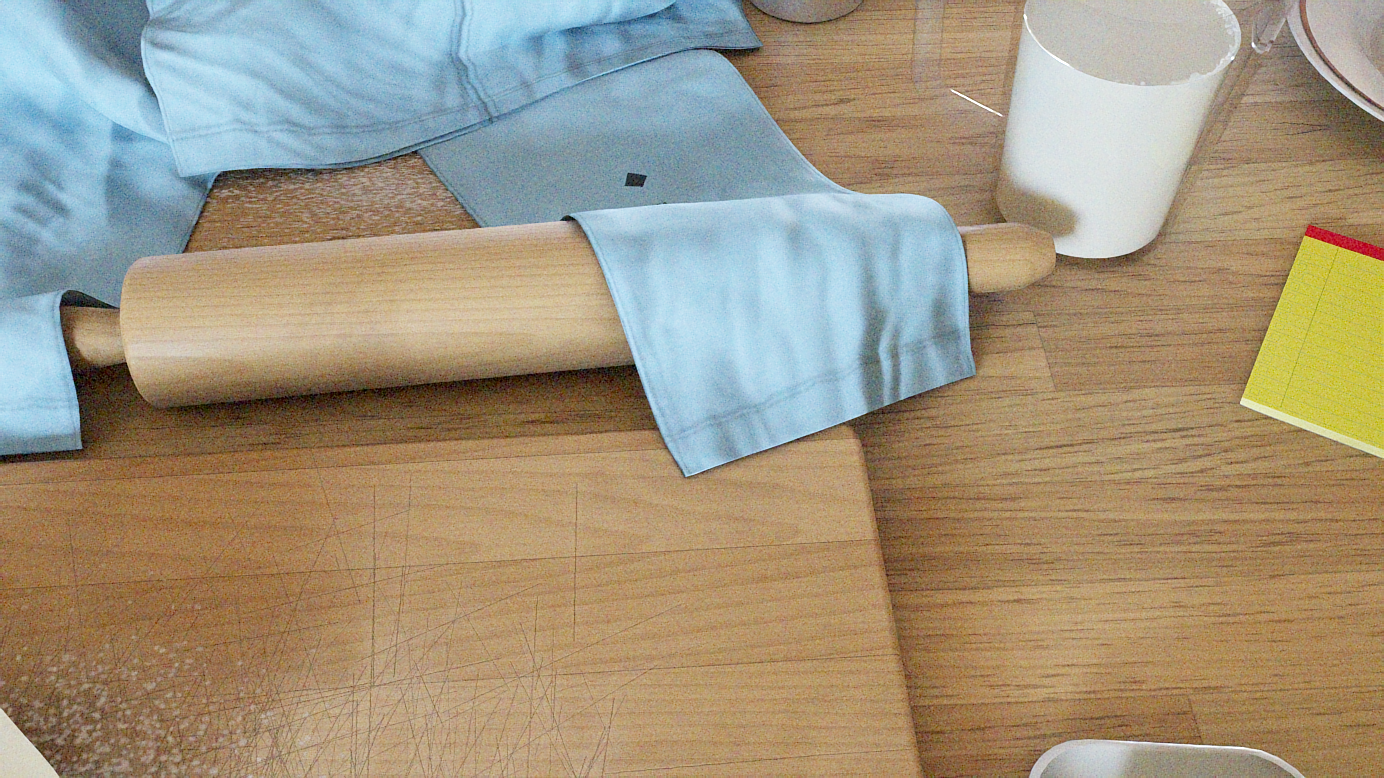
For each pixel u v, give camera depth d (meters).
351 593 0.415
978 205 0.561
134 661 0.400
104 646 0.404
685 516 0.432
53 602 0.414
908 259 0.477
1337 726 0.405
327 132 0.580
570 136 0.584
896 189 0.568
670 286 0.462
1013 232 0.491
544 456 0.449
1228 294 0.525
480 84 0.612
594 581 0.416
